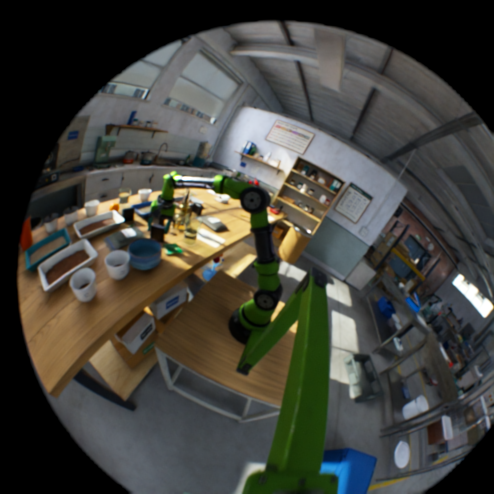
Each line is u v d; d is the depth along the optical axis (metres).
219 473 0.498
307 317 0.175
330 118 3.190
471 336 3.455
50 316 0.129
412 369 2.302
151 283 0.421
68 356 0.130
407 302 2.133
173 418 0.685
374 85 0.903
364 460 0.594
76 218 0.328
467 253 3.947
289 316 0.303
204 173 2.598
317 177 2.874
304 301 0.218
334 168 2.710
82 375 0.190
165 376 0.624
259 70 1.650
